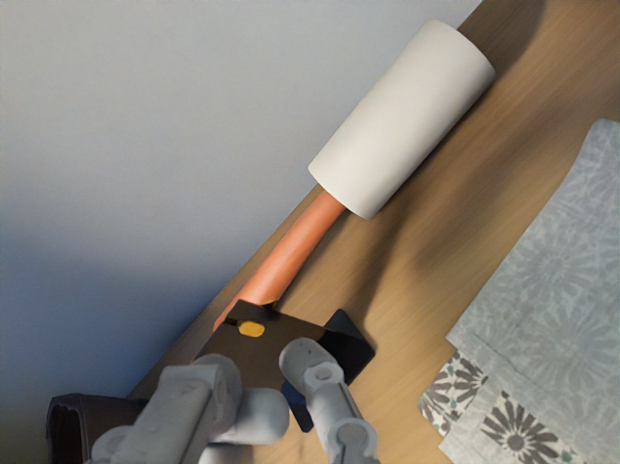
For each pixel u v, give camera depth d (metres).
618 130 0.178
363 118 0.235
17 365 0.361
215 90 0.272
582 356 0.166
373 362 0.235
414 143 0.231
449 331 0.212
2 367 0.357
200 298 0.384
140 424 0.115
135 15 0.231
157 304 0.371
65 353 0.371
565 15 0.227
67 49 0.231
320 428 0.164
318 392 0.175
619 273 0.167
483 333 0.198
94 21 0.227
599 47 0.208
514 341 0.186
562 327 0.175
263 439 0.167
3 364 0.355
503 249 0.207
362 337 0.242
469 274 0.215
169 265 0.349
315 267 0.290
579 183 0.190
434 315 0.220
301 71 0.283
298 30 0.266
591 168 0.187
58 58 0.232
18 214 0.279
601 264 0.173
